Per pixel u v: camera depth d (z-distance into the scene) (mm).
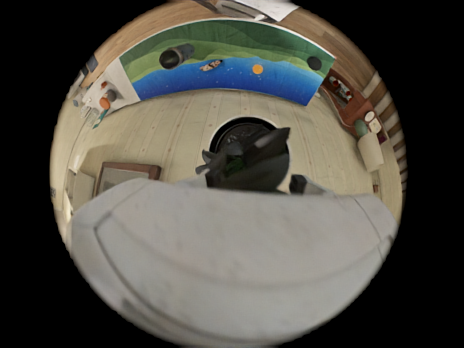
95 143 336
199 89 436
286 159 56
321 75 212
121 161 300
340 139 390
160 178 287
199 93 423
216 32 145
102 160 298
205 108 383
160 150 317
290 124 376
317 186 59
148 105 406
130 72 208
